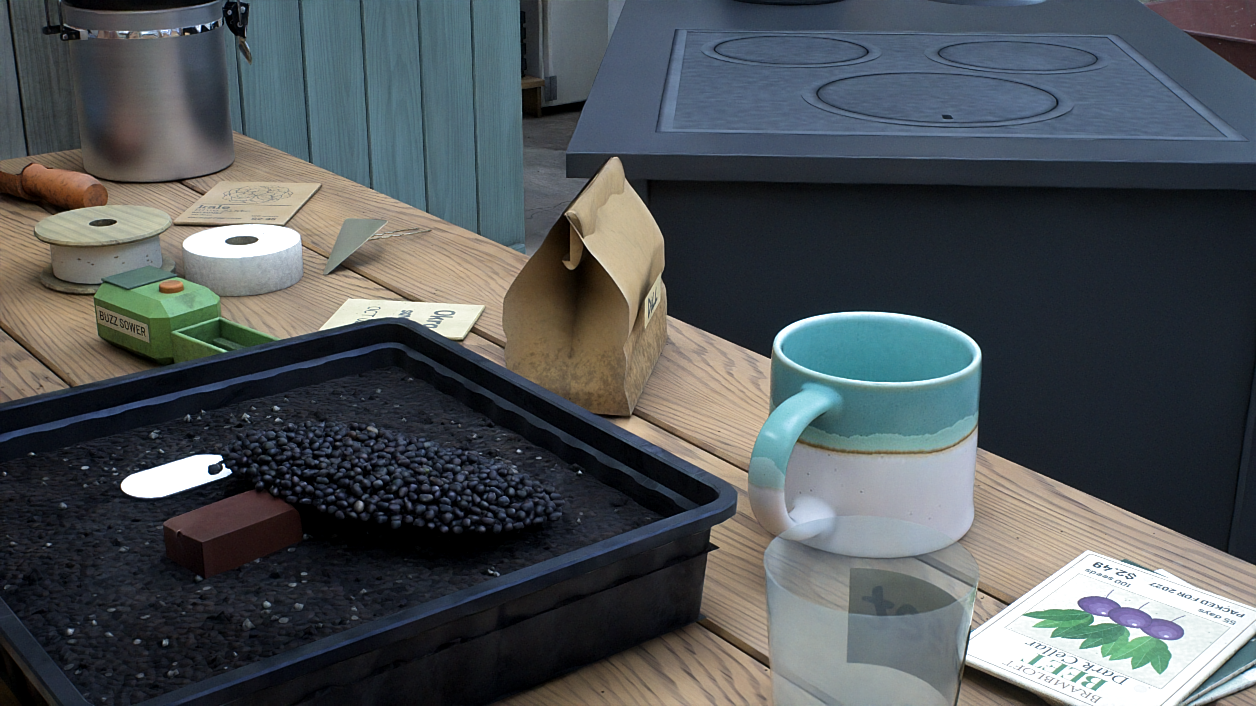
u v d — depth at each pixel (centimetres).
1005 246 115.7
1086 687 61.5
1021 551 73.5
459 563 64.0
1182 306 116.5
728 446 84.1
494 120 266.1
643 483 69.2
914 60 144.4
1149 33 156.8
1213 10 309.0
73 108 227.8
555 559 60.0
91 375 93.2
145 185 131.8
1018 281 116.6
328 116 238.1
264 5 224.6
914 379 78.8
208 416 77.8
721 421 87.2
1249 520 120.7
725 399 90.0
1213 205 113.8
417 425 76.5
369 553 64.4
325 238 118.1
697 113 124.5
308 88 234.0
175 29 128.7
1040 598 67.7
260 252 106.4
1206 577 71.3
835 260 116.8
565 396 87.8
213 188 129.5
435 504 65.3
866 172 112.2
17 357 95.7
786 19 163.8
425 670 58.6
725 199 115.7
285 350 81.1
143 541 65.4
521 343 87.6
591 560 60.4
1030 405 119.9
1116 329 117.4
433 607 56.8
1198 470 120.9
